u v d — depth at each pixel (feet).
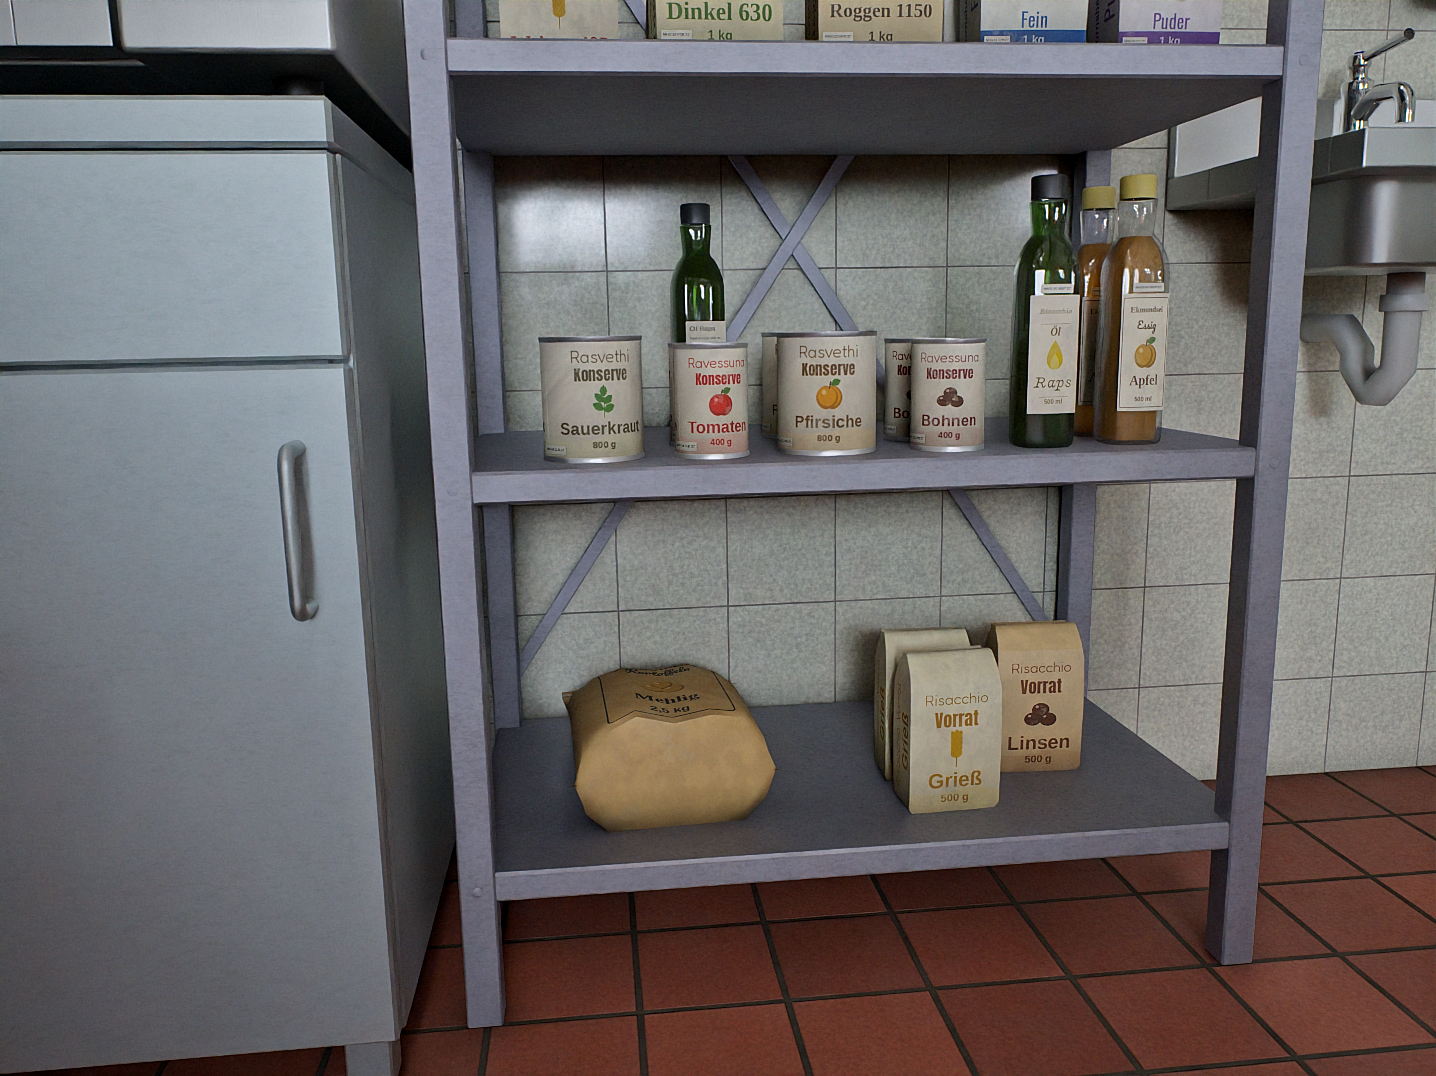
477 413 4.477
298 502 2.648
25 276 2.494
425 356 3.131
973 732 3.774
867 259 4.690
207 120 2.479
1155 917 4.090
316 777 2.772
